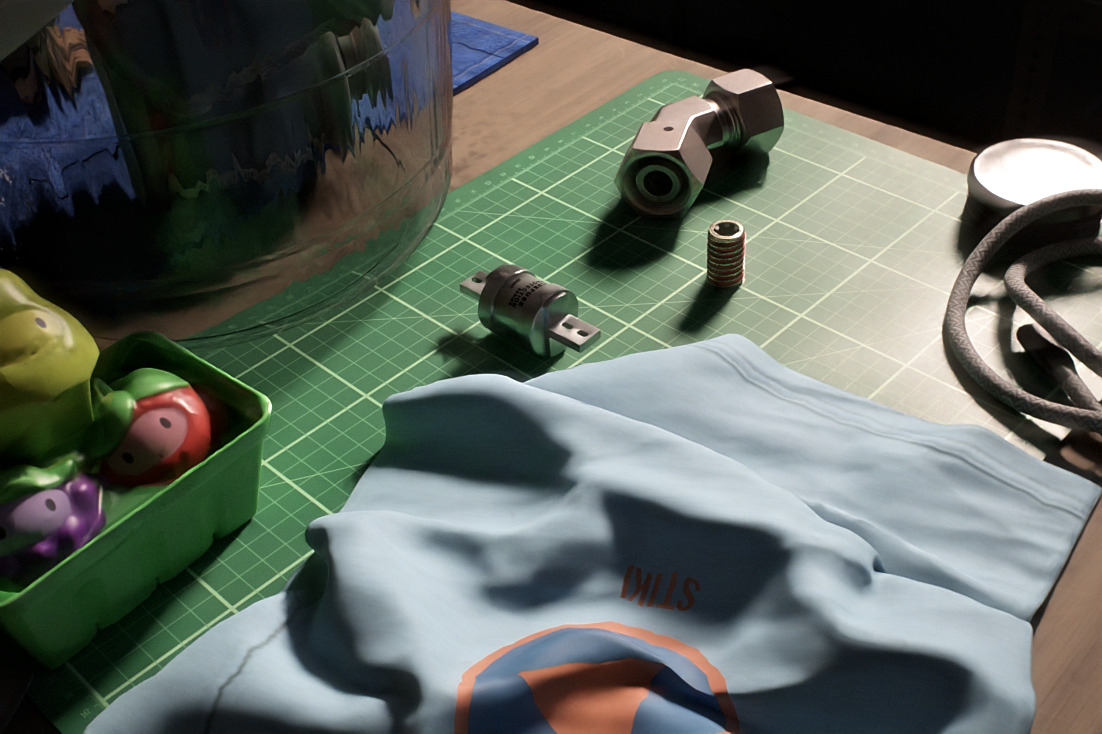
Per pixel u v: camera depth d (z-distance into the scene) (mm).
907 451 474
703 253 587
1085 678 407
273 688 397
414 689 385
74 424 433
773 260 579
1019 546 444
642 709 395
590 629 413
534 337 524
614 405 498
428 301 573
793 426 492
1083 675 408
